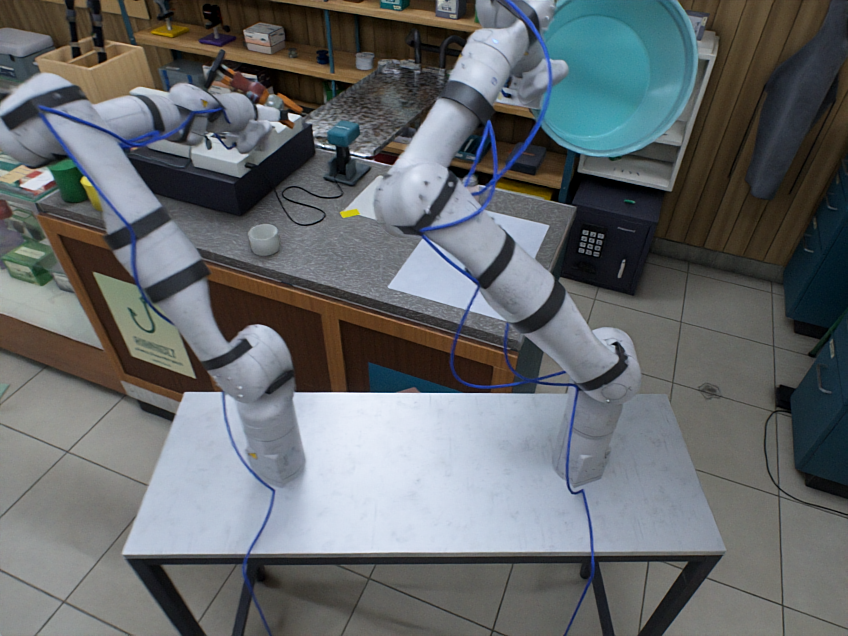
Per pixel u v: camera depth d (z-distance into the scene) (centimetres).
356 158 188.8
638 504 108.8
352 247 153.9
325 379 165.4
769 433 228.5
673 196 289.2
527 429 120.4
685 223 295.6
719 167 272.5
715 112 258.5
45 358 230.0
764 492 209.4
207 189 160.1
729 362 255.7
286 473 107.8
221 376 88.3
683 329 270.1
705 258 303.1
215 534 102.1
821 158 254.6
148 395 213.0
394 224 74.0
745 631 174.9
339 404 123.6
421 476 111.7
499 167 283.4
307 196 171.4
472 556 102.1
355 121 211.1
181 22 330.2
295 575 182.8
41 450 212.7
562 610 177.7
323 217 163.0
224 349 86.0
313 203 168.7
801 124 232.8
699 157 273.0
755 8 229.9
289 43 310.2
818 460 201.0
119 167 78.2
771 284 296.6
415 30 243.7
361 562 103.1
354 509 106.3
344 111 216.9
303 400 124.1
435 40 283.9
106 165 76.7
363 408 123.1
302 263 148.3
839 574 188.5
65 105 73.7
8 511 195.3
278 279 147.7
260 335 91.3
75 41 183.1
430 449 116.2
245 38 297.5
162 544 100.5
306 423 119.8
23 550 185.9
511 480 111.7
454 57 285.7
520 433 119.7
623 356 89.2
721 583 185.3
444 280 145.0
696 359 256.4
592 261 283.0
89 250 168.3
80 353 215.8
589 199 270.3
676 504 109.1
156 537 101.3
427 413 122.6
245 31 294.9
